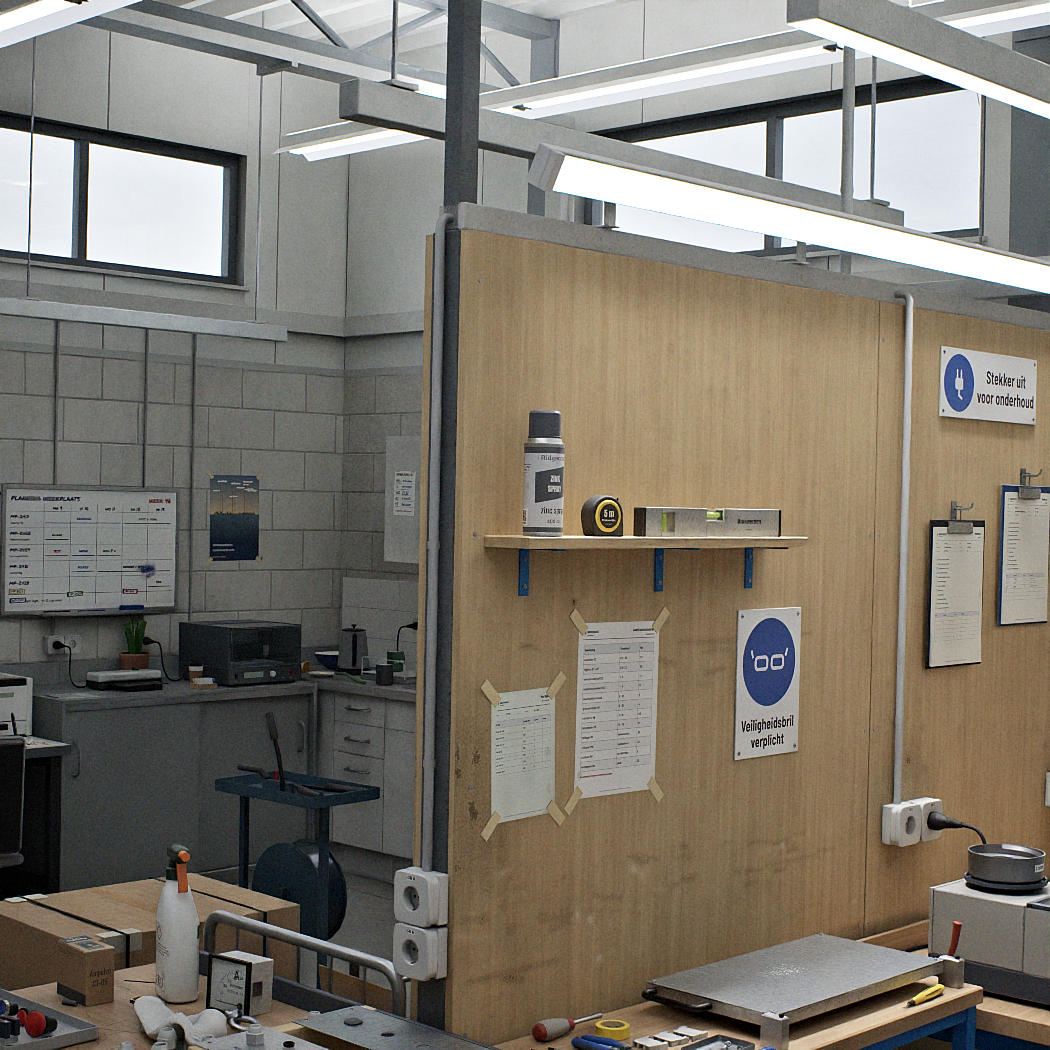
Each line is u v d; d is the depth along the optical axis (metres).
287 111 8.890
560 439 2.829
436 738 2.821
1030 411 4.058
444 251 2.802
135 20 6.391
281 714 8.242
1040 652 4.129
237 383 8.716
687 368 3.172
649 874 3.133
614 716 3.053
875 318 3.599
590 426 2.992
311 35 8.534
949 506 3.821
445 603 2.808
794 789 3.439
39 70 7.887
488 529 2.826
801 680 3.446
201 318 7.976
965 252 3.759
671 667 3.161
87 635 8.145
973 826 3.649
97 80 8.102
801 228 3.353
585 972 3.018
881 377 3.619
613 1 7.832
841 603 3.537
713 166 4.120
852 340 3.541
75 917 5.092
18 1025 2.762
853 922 3.599
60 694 7.573
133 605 8.217
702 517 3.099
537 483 2.809
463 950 2.810
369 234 9.065
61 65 7.966
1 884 7.721
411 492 8.334
